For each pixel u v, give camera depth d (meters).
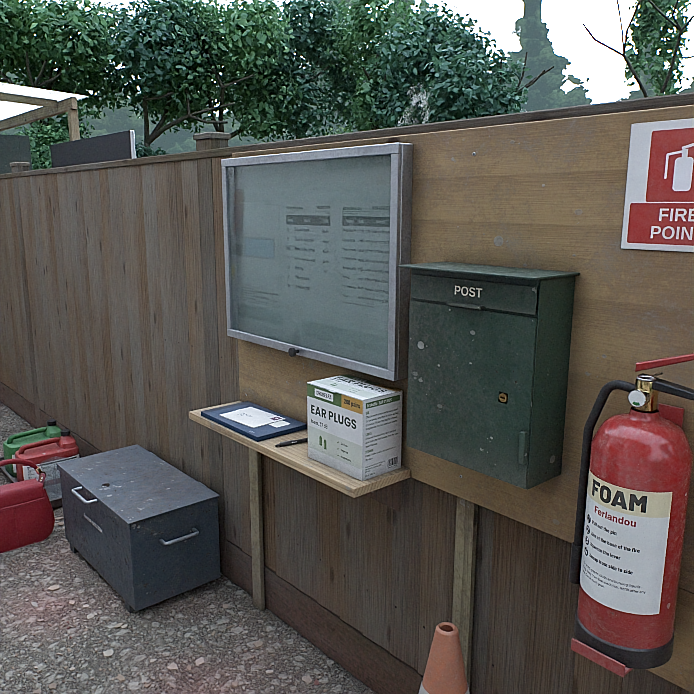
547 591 1.392
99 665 1.998
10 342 4.255
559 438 1.258
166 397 2.651
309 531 2.022
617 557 1.030
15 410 4.382
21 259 3.837
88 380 3.290
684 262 1.061
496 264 1.331
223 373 2.279
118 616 2.236
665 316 1.095
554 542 1.363
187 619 2.220
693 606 1.124
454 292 1.275
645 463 0.986
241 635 2.138
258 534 2.206
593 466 1.057
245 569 2.345
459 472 1.479
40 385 3.895
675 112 1.041
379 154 1.469
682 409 1.089
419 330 1.356
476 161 1.335
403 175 1.447
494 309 1.215
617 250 1.141
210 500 2.327
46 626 2.181
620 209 1.128
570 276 1.194
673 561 1.025
